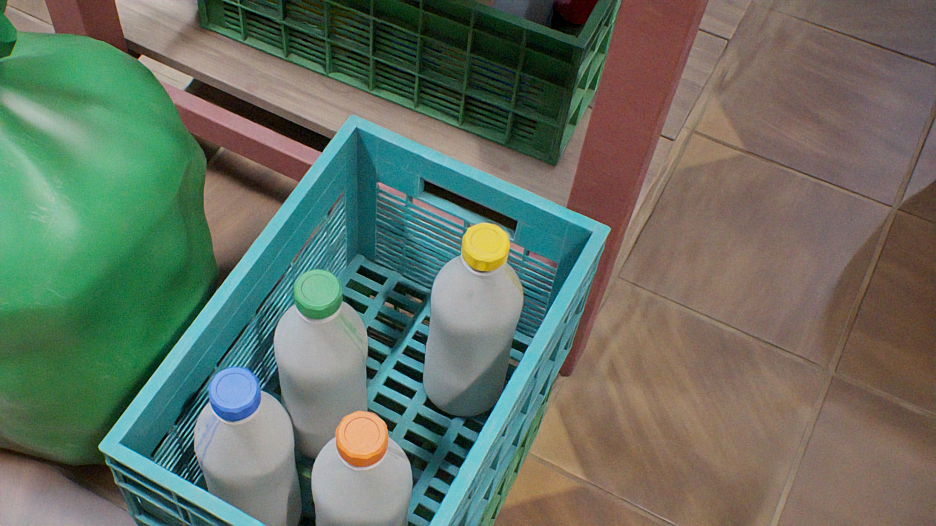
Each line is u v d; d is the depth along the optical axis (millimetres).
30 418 1173
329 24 1352
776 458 1363
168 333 1179
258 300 1031
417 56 1312
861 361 1436
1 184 987
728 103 1670
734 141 1631
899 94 1680
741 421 1389
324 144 1622
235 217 1549
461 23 1238
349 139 1064
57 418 1171
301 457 1114
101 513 1316
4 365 1084
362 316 1204
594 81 1396
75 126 1015
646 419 1388
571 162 1352
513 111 1306
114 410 1173
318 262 1147
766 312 1474
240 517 856
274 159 1407
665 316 1469
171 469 1023
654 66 954
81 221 1003
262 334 1088
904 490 1343
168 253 1089
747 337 1456
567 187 1332
